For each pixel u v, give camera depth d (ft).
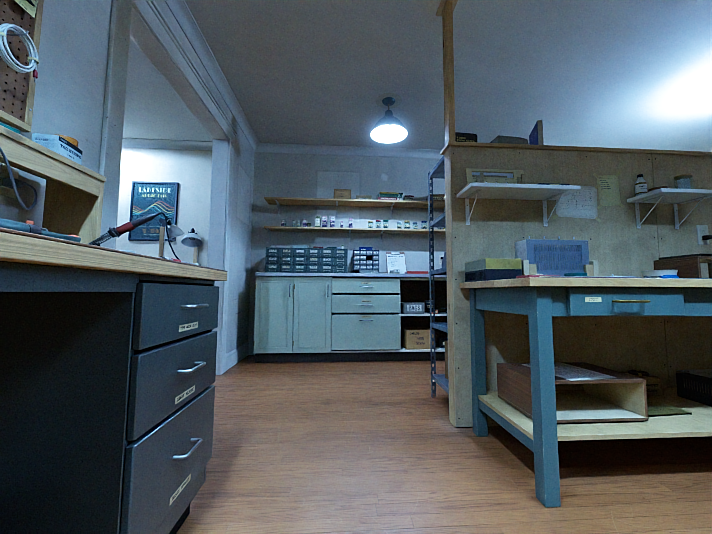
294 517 3.252
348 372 9.135
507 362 5.561
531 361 3.684
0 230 1.195
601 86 8.691
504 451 4.625
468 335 5.552
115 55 4.560
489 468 4.176
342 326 10.416
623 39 7.079
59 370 2.080
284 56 7.637
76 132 3.974
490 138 11.648
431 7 6.307
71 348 2.097
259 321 10.238
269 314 10.280
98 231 3.489
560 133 11.260
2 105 3.038
